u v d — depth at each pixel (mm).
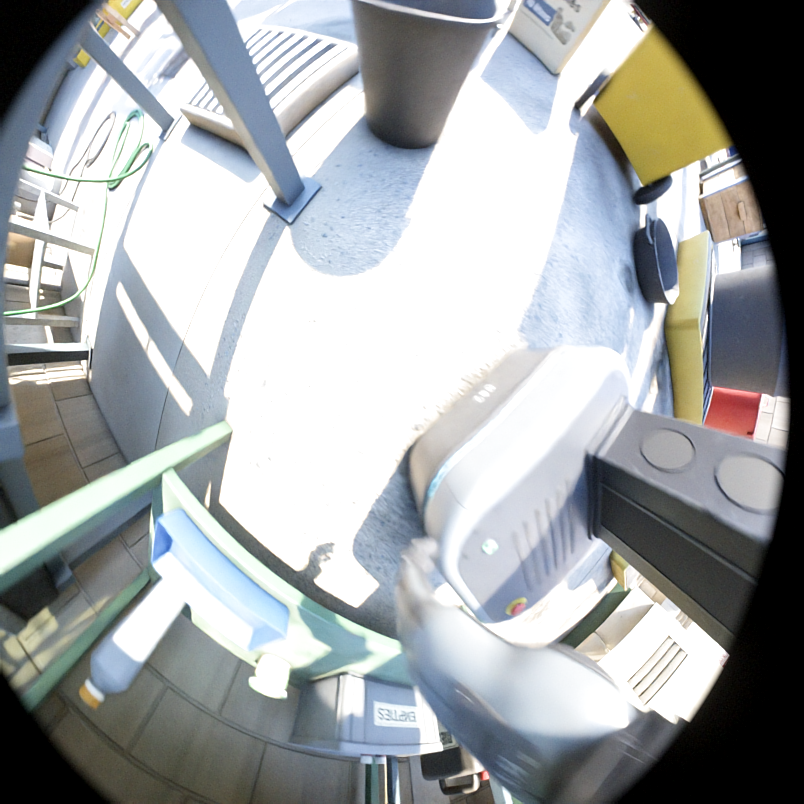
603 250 306
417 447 380
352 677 293
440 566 206
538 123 253
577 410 159
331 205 357
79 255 370
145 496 428
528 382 241
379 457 443
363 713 224
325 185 348
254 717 255
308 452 450
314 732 195
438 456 292
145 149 298
